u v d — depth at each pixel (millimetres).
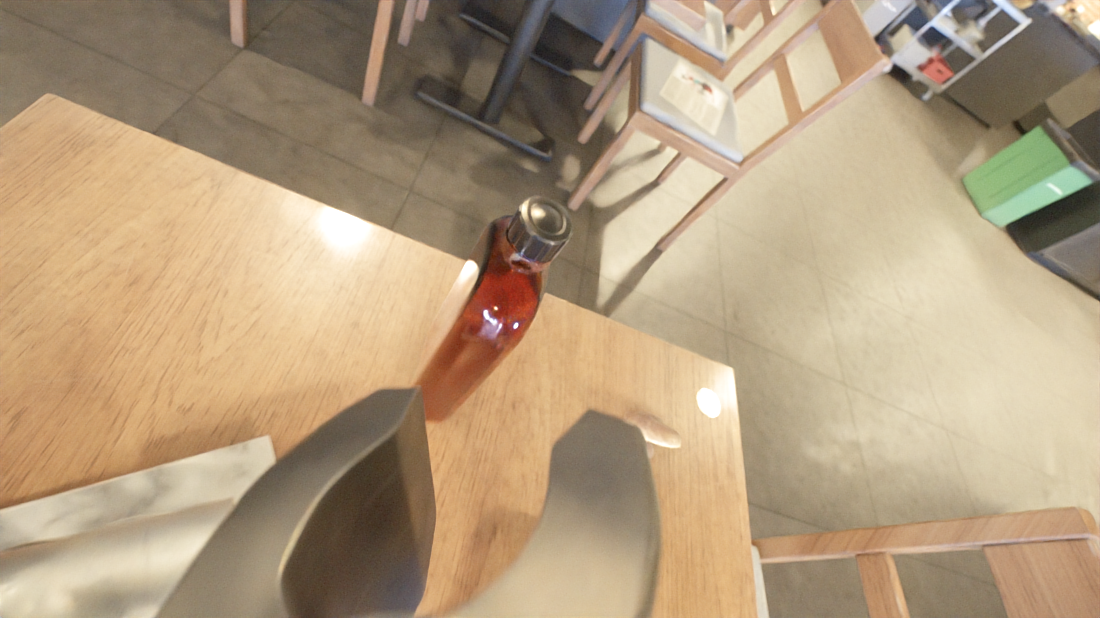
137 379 322
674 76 1564
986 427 2264
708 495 476
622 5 2332
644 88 1449
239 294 377
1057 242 3650
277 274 398
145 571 171
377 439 119
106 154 386
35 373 301
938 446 2018
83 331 323
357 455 113
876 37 4897
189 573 85
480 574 354
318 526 100
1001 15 4606
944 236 3257
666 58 1606
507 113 1860
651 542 94
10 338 304
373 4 1831
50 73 1168
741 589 441
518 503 392
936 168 3941
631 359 519
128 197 377
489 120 1730
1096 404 2973
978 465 2078
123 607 164
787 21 4159
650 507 103
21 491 274
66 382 306
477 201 1567
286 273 402
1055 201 3762
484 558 361
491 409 421
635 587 85
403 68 1728
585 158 1935
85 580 164
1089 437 2698
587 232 1724
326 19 1679
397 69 1711
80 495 272
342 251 434
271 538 91
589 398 471
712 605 421
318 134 1424
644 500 105
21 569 163
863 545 700
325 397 368
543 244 248
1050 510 558
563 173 1829
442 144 1626
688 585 420
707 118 1519
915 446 1948
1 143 357
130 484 284
